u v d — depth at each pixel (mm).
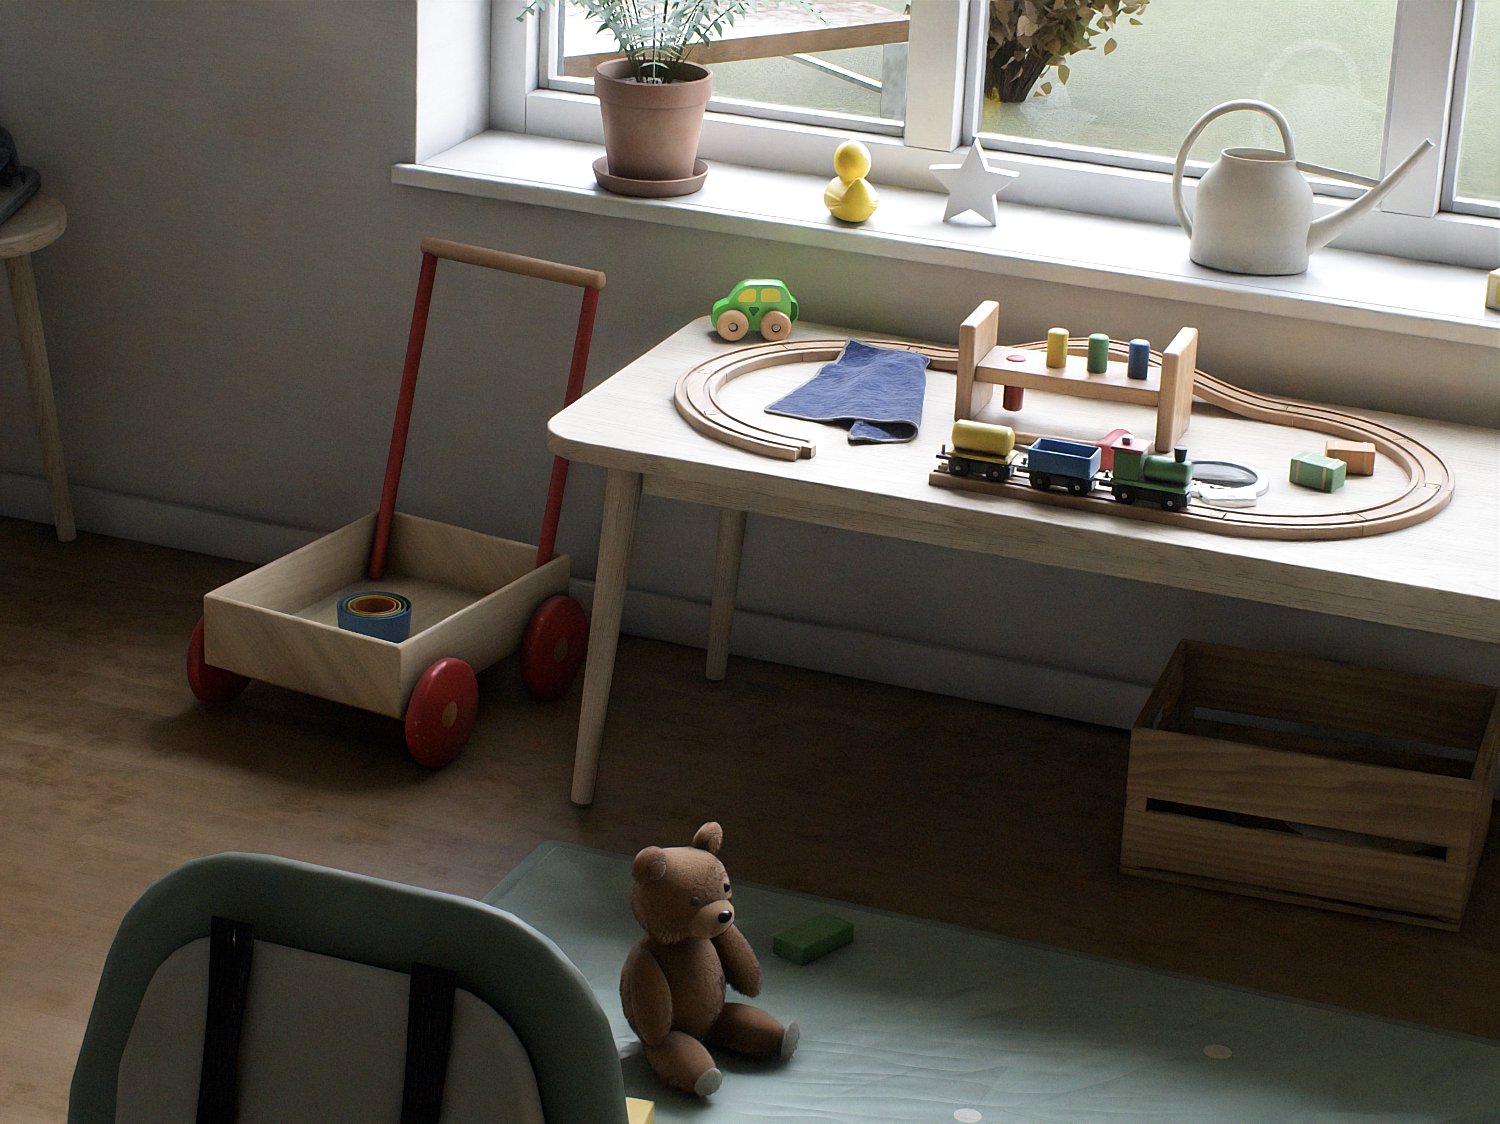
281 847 3762
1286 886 3729
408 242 4303
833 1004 3473
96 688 4134
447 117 4322
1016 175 4086
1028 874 3775
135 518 4567
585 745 3858
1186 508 3531
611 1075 1718
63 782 3890
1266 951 3630
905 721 4140
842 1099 3301
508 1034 1712
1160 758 3724
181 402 4500
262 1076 1762
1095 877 3775
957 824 3884
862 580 4222
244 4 4281
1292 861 3717
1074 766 4041
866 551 4208
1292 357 3934
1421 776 3642
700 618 4305
